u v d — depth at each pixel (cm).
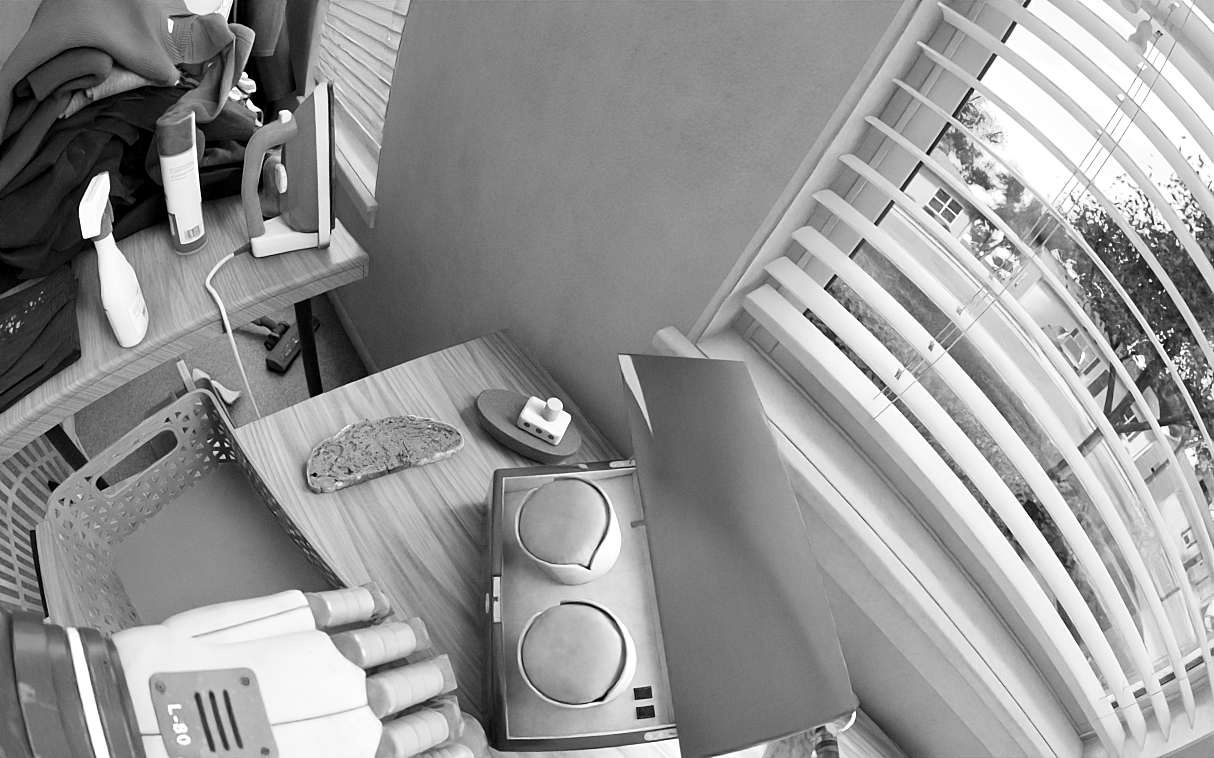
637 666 30.5
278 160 55.4
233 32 46.8
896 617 39.4
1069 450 26.4
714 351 48.4
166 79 35.0
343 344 137.2
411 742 12.7
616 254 50.9
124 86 28.8
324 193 55.4
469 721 21.7
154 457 81.6
